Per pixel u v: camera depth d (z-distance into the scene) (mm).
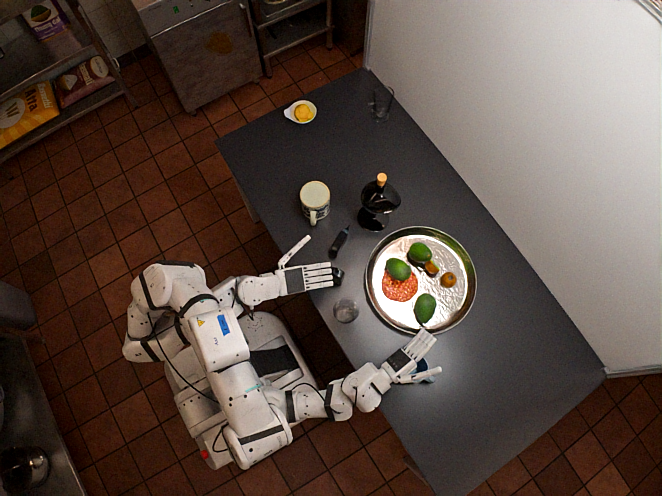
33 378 1879
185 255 2326
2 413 1735
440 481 1244
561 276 1345
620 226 1008
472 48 1154
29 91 2353
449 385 1343
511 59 1047
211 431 1654
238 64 2419
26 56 2079
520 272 1470
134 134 2596
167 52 2065
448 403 1324
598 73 839
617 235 1032
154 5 1799
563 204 1165
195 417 1694
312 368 2128
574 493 1912
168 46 2037
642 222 936
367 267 1434
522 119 1135
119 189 2464
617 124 865
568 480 1933
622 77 791
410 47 1421
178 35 2016
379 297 1436
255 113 2642
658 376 2098
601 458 1964
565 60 899
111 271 2293
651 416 2027
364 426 2035
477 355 1375
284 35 2578
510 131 1207
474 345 1386
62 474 1735
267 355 1597
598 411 2044
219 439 1665
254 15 2236
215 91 2500
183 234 2368
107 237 2360
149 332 1155
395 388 1340
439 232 1482
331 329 1403
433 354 1376
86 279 2276
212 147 2560
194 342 975
